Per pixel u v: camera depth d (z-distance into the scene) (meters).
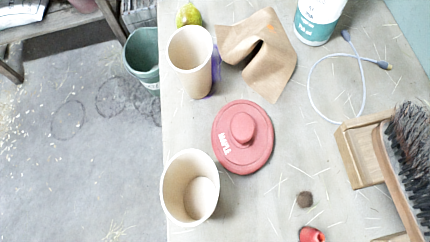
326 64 0.437
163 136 0.406
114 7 1.378
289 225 0.338
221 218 0.348
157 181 1.265
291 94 0.418
